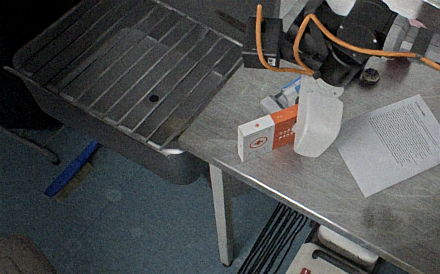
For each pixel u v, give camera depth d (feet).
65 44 4.366
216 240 5.333
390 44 1.932
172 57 4.955
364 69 3.193
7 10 3.882
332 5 3.420
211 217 5.447
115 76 4.707
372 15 1.935
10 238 4.880
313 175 2.731
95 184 5.353
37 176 5.262
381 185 2.790
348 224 2.631
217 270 5.178
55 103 4.064
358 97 3.069
